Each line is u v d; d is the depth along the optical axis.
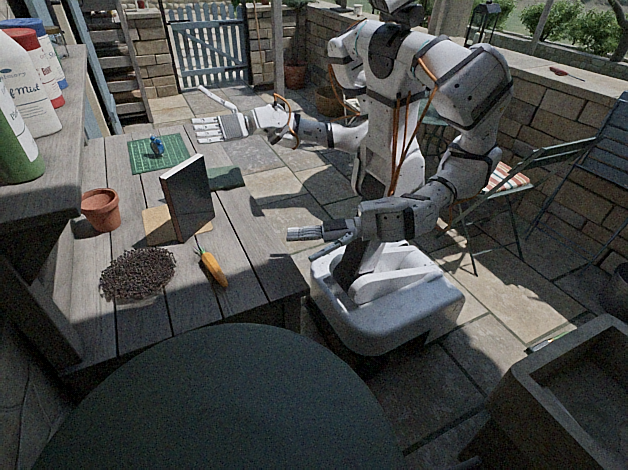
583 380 1.104
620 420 1.012
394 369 1.599
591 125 1.947
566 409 1.034
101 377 0.764
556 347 1.003
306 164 3.068
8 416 0.531
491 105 0.772
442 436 1.384
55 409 0.680
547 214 2.318
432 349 1.680
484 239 2.309
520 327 1.782
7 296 0.547
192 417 0.390
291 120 1.140
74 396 0.781
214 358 0.454
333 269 1.447
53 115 0.673
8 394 0.547
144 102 3.582
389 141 1.003
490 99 0.799
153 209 1.093
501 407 1.011
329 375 0.441
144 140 1.471
